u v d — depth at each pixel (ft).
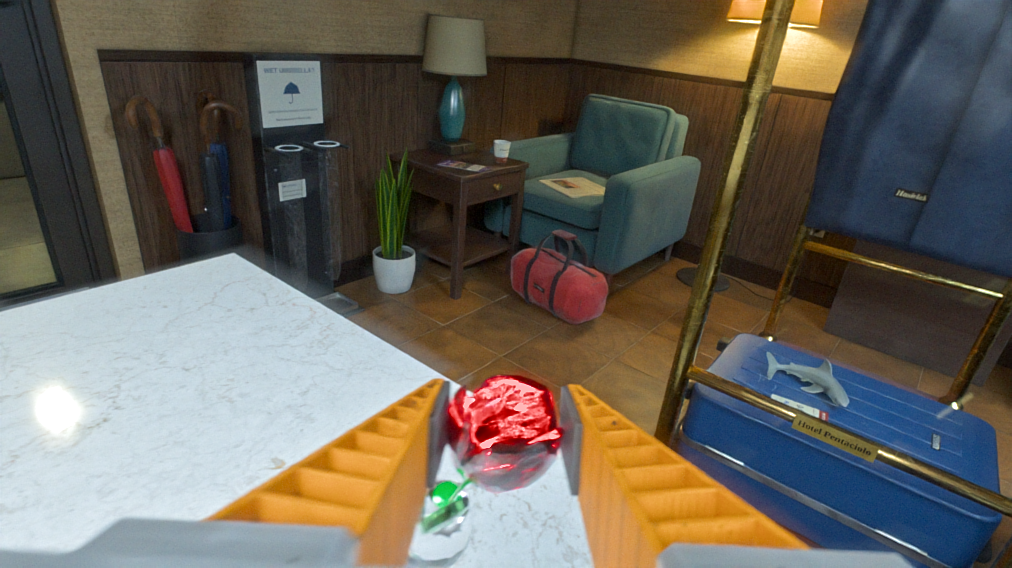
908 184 4.332
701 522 0.245
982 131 3.937
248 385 1.660
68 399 1.538
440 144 8.576
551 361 7.035
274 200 6.823
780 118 8.845
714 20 9.080
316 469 0.284
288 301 2.141
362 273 8.666
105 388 1.592
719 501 0.281
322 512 0.244
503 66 9.529
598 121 9.928
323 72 7.029
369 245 8.588
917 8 3.998
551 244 9.083
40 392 1.554
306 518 0.246
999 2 3.709
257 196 6.916
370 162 8.066
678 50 9.581
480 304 8.267
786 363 4.332
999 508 2.538
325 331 1.969
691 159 9.531
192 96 5.966
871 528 3.402
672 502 0.277
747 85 2.656
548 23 10.084
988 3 3.741
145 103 5.332
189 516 1.230
